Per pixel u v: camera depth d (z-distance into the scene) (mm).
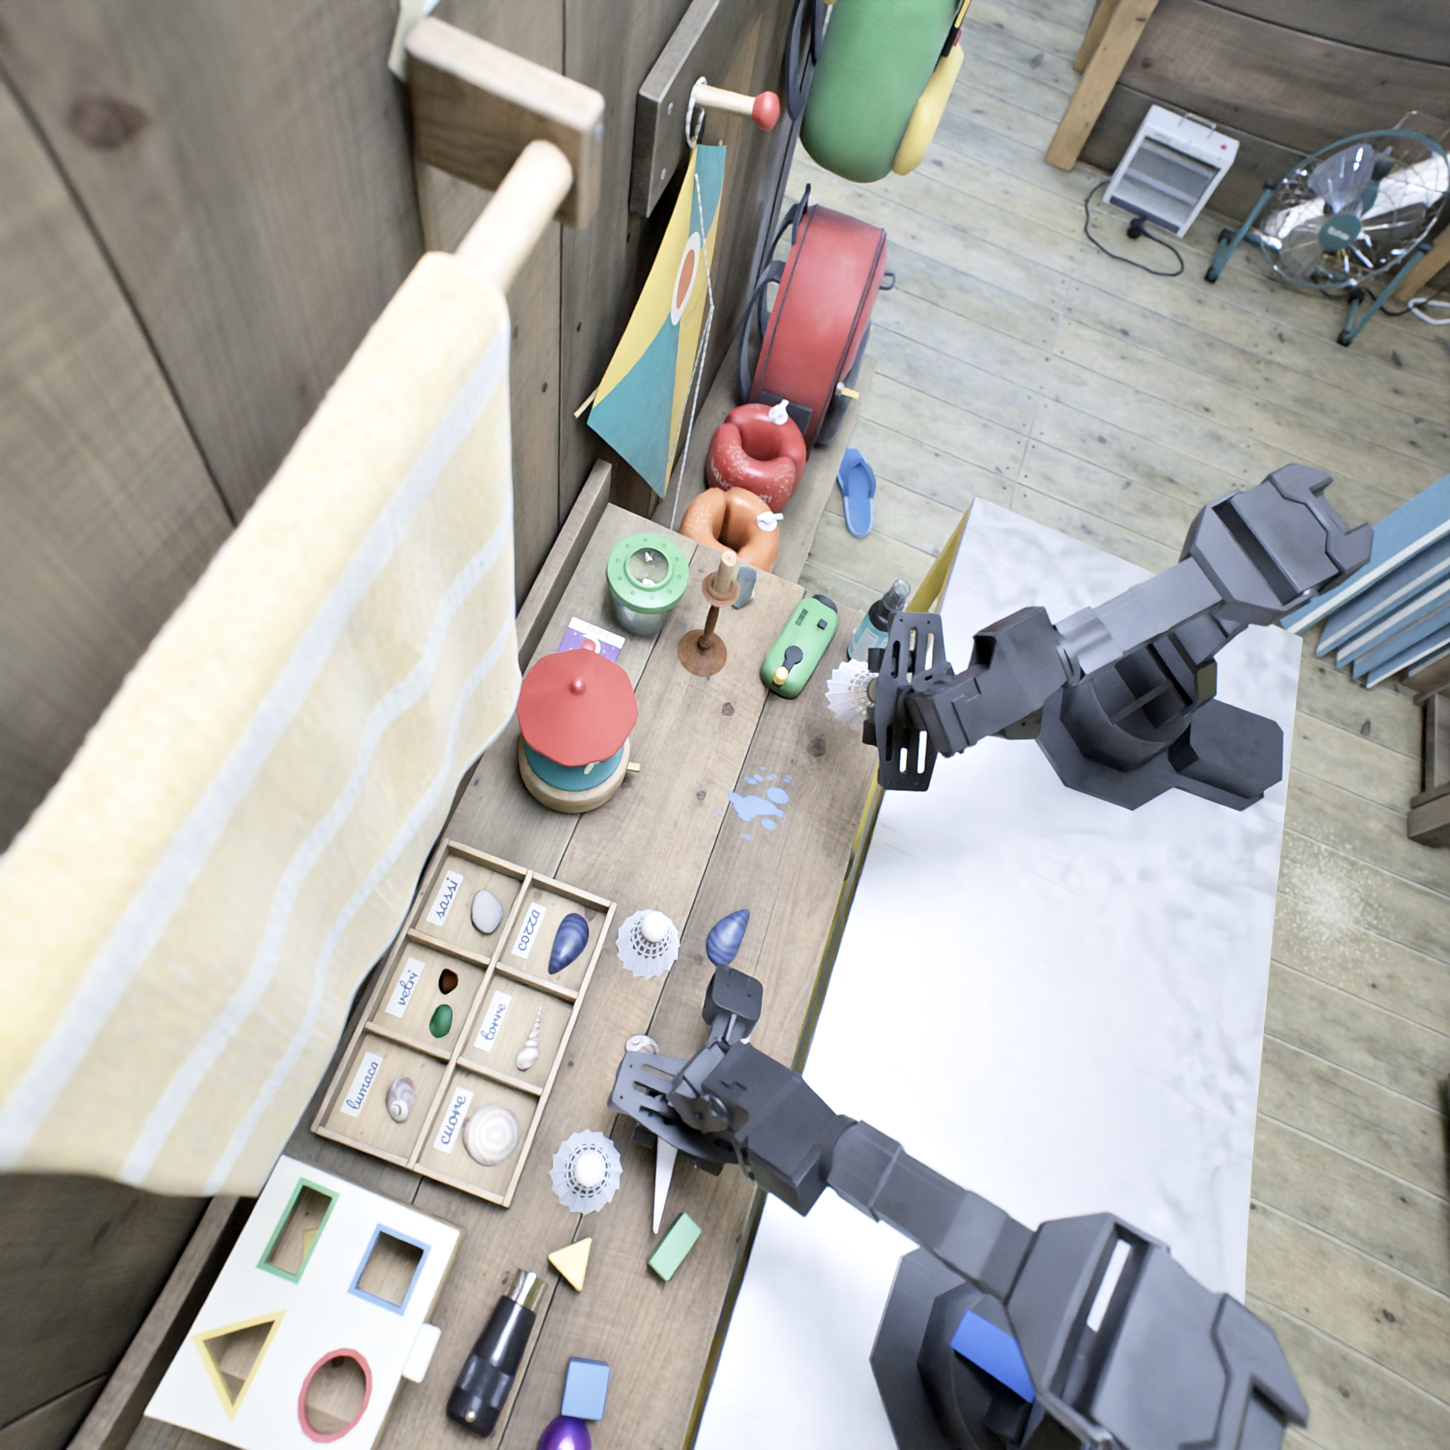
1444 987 1963
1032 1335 560
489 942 970
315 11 406
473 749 700
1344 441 2531
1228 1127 1036
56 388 344
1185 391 2513
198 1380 719
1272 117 2573
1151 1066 1048
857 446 2272
